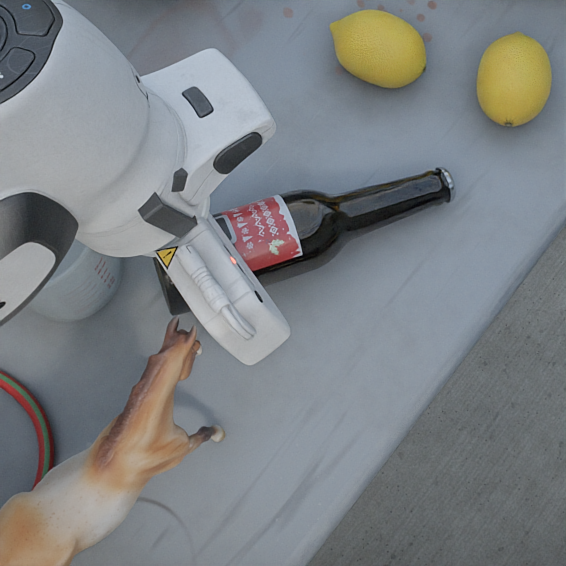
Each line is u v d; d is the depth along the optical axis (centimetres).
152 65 80.1
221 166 52.7
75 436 67.5
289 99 78.5
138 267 72.7
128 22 82.0
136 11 82.4
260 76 79.5
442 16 81.6
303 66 79.8
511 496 134.2
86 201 45.9
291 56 80.2
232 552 64.1
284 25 81.5
